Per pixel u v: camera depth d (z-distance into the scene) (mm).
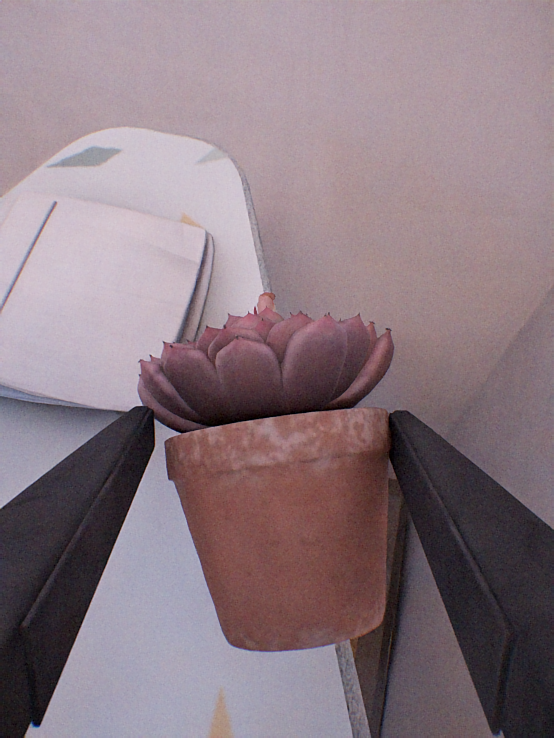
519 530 106
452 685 622
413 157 495
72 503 113
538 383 562
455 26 400
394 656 931
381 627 1045
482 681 91
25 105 542
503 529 107
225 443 145
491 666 87
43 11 459
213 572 154
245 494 144
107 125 540
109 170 324
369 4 400
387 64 433
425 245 578
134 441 145
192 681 213
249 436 143
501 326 656
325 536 145
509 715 83
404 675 839
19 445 252
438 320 672
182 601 225
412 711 756
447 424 874
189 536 236
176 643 218
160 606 224
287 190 558
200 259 276
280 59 448
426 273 611
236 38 442
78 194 316
